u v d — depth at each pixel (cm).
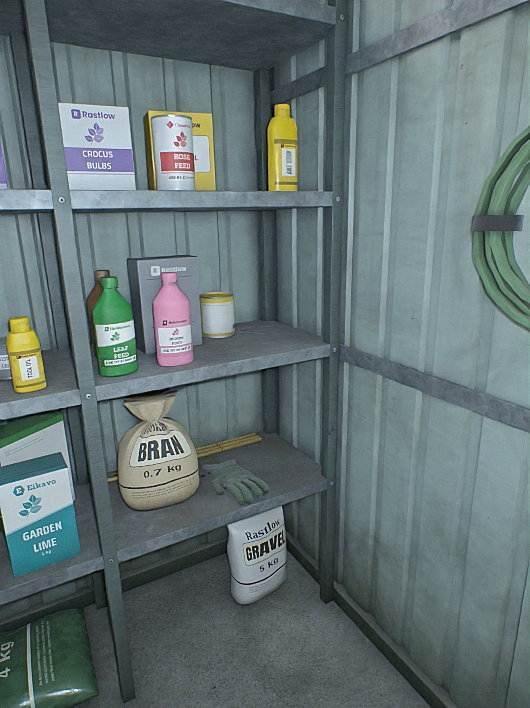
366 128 101.6
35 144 104.7
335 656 123.6
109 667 122.0
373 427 115.2
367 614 130.1
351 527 130.2
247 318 146.9
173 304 98.7
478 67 77.4
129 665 110.7
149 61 116.3
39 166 106.1
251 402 155.1
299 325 139.1
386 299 105.8
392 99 94.6
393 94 94.3
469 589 96.6
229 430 154.7
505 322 80.3
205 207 93.9
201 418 147.3
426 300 95.2
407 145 92.6
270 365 110.3
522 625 86.9
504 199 67.4
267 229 137.7
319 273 125.5
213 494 122.4
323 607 139.1
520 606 87.8
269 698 113.2
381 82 95.9
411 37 86.9
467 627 98.7
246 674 119.2
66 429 127.7
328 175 107.7
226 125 129.4
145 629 133.0
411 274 97.0
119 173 99.2
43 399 87.3
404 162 94.0
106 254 122.1
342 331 120.0
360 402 118.1
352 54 100.6
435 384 94.9
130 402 113.3
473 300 85.1
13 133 107.1
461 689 103.1
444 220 89.1
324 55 111.0
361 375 116.1
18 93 102.6
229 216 136.2
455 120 82.6
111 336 93.8
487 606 93.3
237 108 129.8
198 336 119.1
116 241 122.5
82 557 100.5
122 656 109.2
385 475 114.1
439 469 98.6
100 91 112.7
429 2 83.4
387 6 91.6
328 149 106.2
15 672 108.6
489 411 84.9
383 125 97.2
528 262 75.2
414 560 111.3
